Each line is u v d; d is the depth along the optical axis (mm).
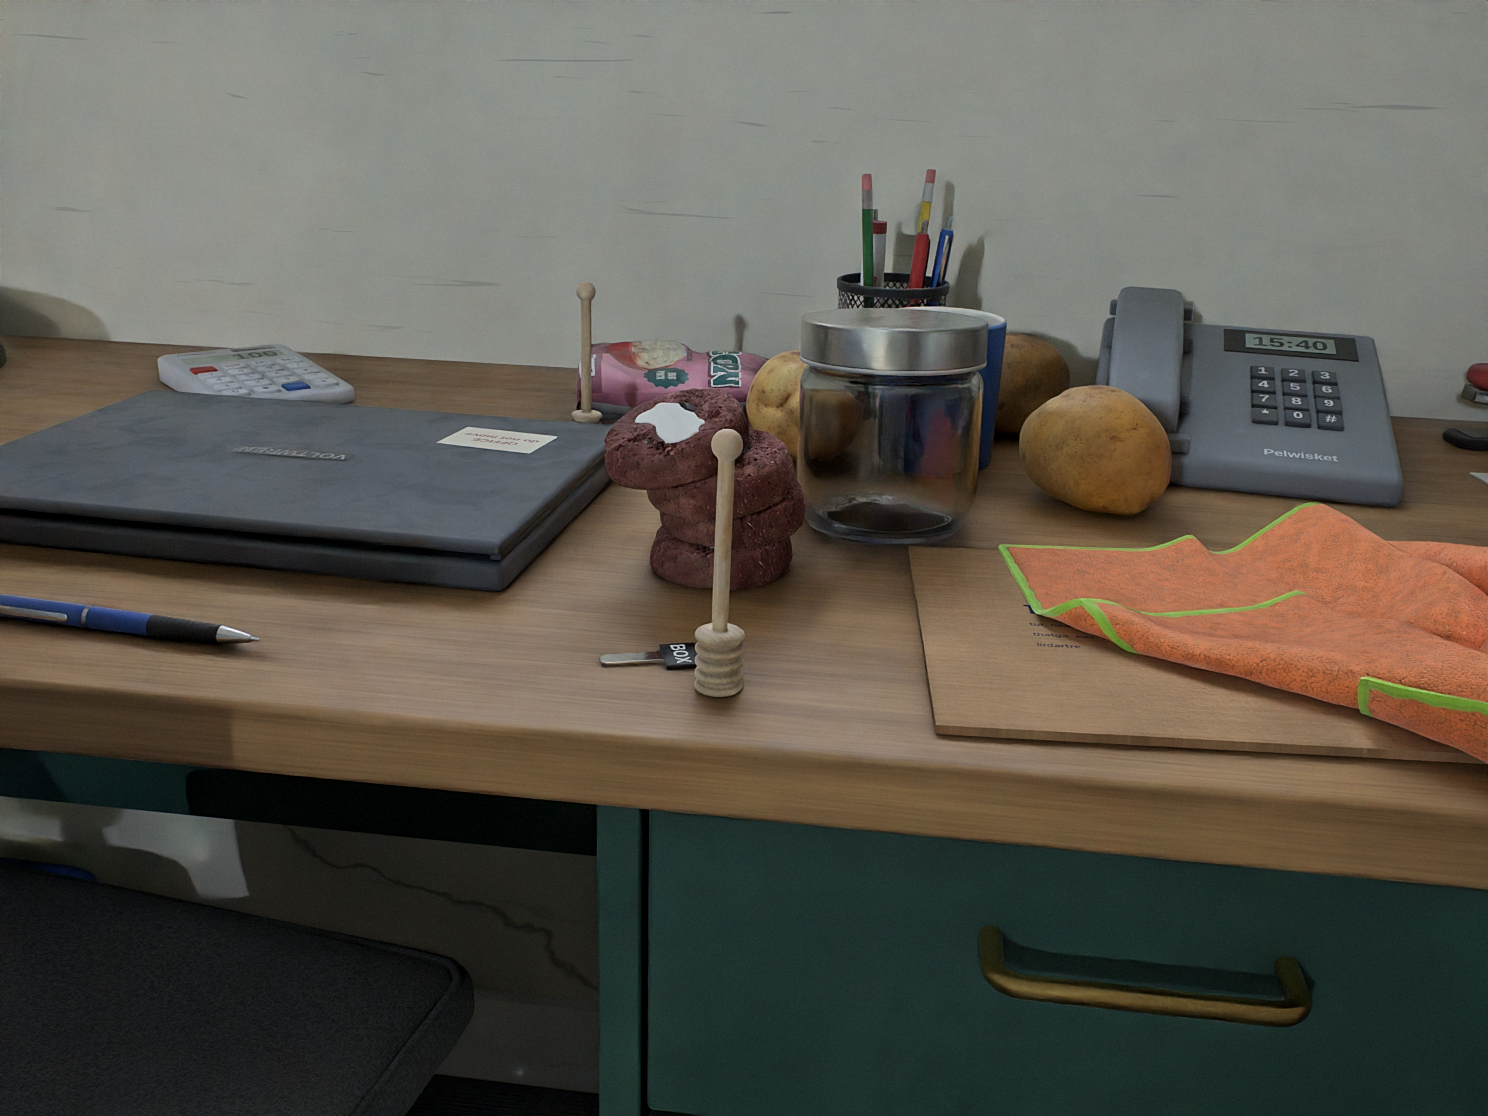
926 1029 592
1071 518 794
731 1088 617
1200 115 1015
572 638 609
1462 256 1023
